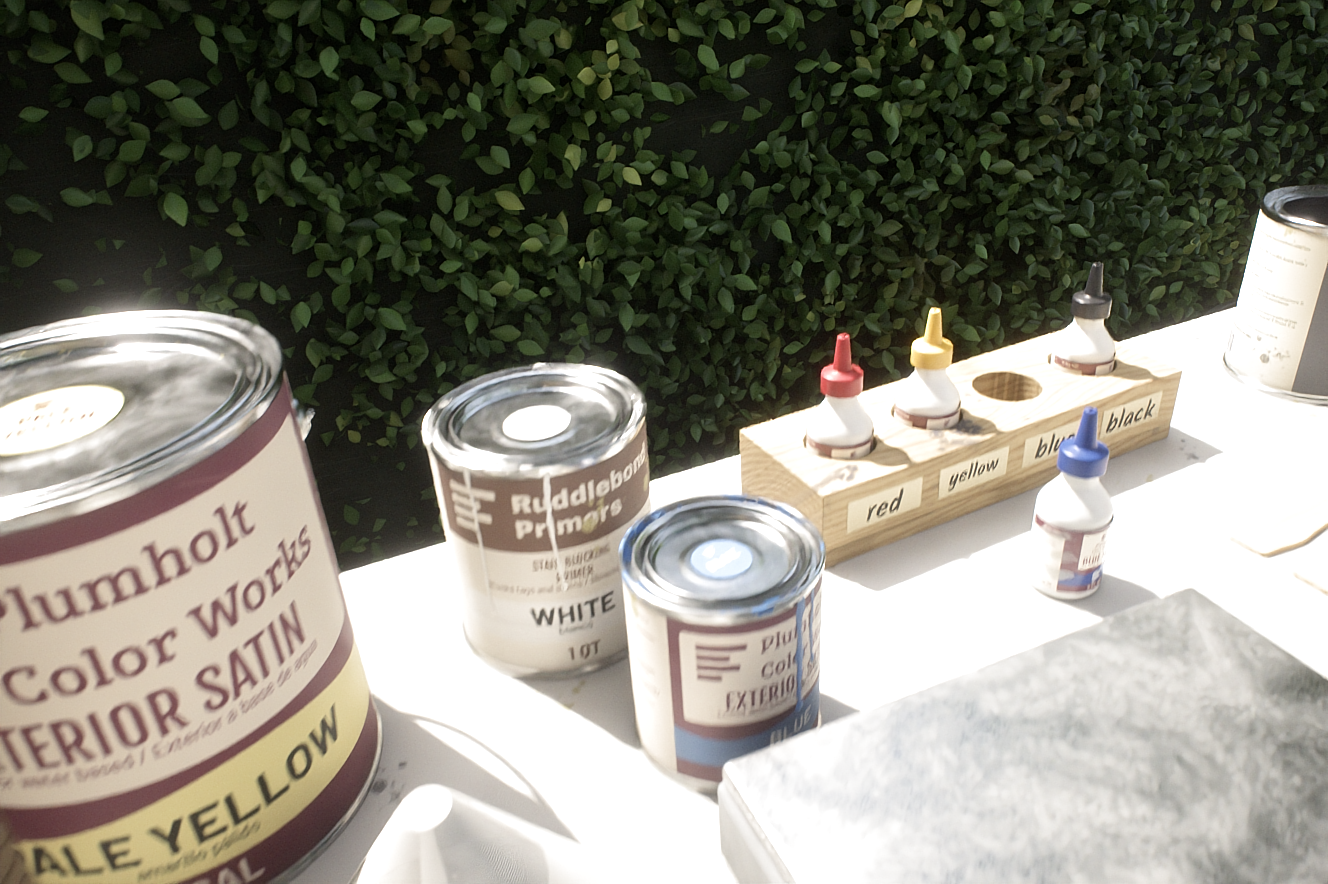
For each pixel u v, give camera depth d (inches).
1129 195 68.07
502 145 50.58
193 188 45.41
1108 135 64.41
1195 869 12.96
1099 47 61.69
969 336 66.06
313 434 52.87
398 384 53.43
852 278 62.40
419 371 53.90
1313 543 22.38
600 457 17.93
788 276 59.58
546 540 18.31
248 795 15.16
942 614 21.00
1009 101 60.15
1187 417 27.47
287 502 14.86
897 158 59.03
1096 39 61.29
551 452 18.50
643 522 17.67
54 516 12.00
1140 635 16.79
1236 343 29.09
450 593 22.53
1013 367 26.29
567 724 18.89
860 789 14.36
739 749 16.76
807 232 60.15
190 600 13.47
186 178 45.12
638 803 17.21
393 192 47.89
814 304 63.01
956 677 16.19
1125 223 69.48
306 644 15.55
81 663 12.92
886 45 56.55
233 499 13.69
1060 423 24.24
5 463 13.48
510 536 18.29
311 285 49.51
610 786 17.56
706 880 15.84
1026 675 16.14
